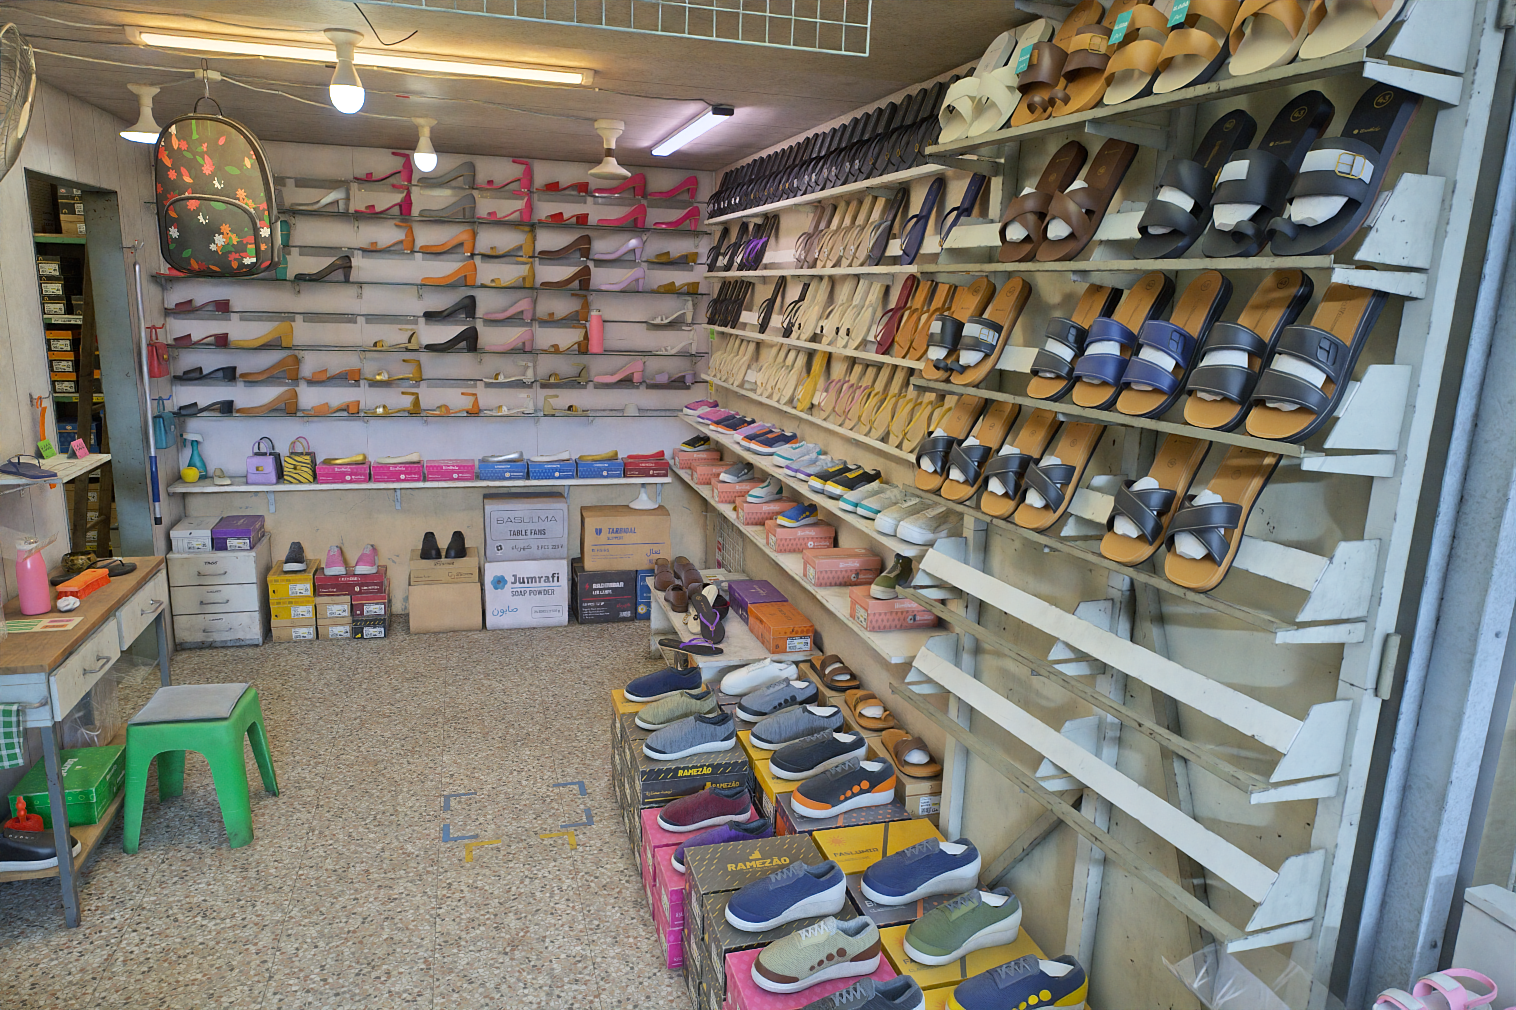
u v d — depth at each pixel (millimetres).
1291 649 1679
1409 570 1591
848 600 3072
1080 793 2157
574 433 5338
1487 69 1328
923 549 2558
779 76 2895
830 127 3608
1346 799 1556
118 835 3139
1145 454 1936
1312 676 1644
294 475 4808
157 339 4371
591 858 3104
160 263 4628
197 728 3024
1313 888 1598
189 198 2877
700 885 2366
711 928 2247
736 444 4186
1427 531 1559
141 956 2589
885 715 3116
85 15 2475
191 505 4915
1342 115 1544
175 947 2628
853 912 2283
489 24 2402
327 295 4856
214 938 2669
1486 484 1430
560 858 3098
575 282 5167
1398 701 1616
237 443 4890
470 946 2673
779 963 2004
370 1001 2457
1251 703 1581
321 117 3933
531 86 3169
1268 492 1706
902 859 2337
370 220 4836
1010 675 2423
